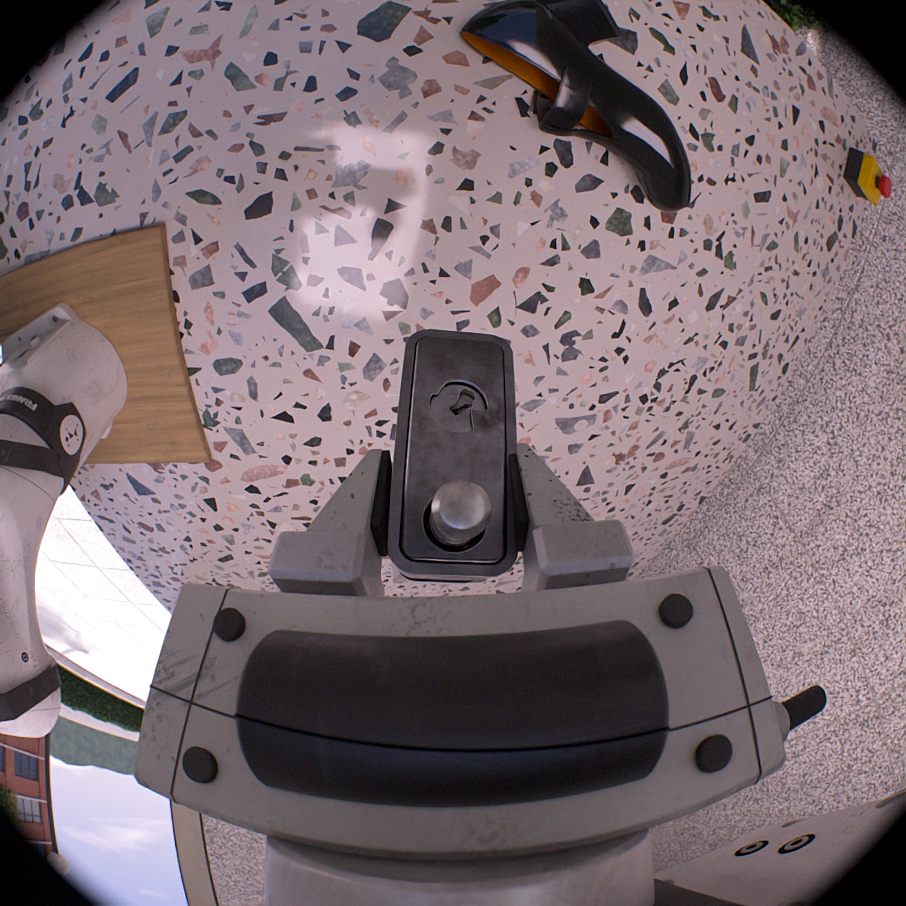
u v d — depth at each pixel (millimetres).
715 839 560
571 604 57
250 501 518
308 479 510
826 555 549
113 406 312
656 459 640
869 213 319
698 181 295
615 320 421
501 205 309
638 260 366
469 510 77
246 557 614
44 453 189
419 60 195
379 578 85
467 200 301
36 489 182
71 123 116
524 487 89
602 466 618
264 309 335
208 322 326
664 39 169
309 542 73
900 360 350
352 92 208
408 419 100
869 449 450
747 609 761
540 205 313
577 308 403
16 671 109
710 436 629
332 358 392
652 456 630
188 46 122
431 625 56
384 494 92
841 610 480
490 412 102
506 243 338
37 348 214
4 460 148
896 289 320
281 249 298
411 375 105
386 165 265
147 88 136
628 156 236
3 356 219
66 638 2492
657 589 57
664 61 190
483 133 255
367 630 55
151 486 455
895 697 260
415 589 798
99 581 1775
